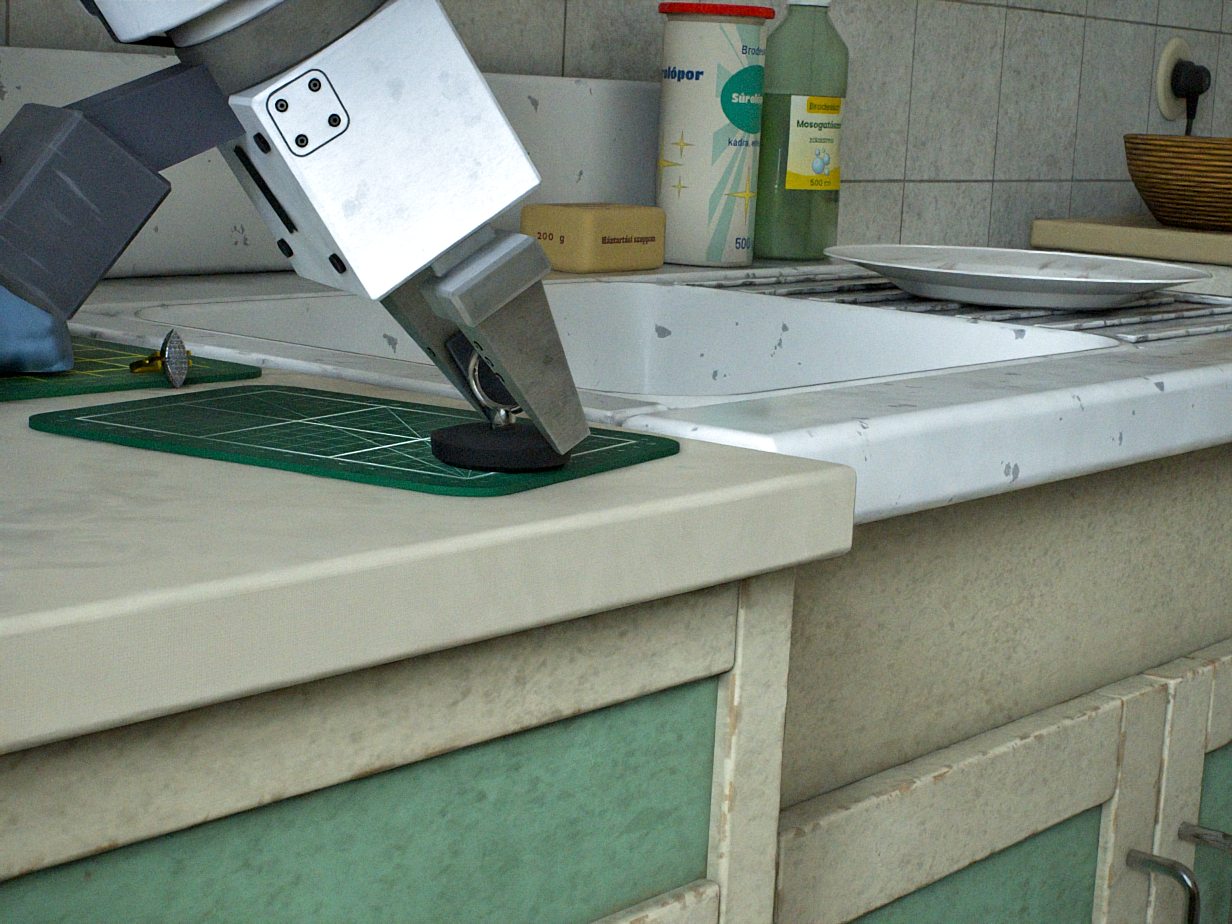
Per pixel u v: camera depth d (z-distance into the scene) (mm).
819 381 1332
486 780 658
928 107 1911
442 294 633
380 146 626
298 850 600
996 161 2015
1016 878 1052
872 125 1847
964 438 901
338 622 562
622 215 1443
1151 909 1165
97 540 568
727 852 752
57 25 1206
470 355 709
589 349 1378
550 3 1514
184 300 1146
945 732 1008
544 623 628
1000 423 922
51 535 571
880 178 1868
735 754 747
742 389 1365
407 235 634
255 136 619
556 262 1431
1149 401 1030
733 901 758
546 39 1516
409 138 629
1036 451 950
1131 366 1075
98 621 502
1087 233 1975
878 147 1859
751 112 1527
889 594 952
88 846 534
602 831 706
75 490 631
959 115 1953
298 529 594
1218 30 2338
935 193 1940
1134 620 1148
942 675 998
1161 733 1142
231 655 535
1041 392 962
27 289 592
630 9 1581
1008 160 2032
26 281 591
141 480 651
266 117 610
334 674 566
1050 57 2066
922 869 965
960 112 1954
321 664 560
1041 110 2067
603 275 1421
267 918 595
